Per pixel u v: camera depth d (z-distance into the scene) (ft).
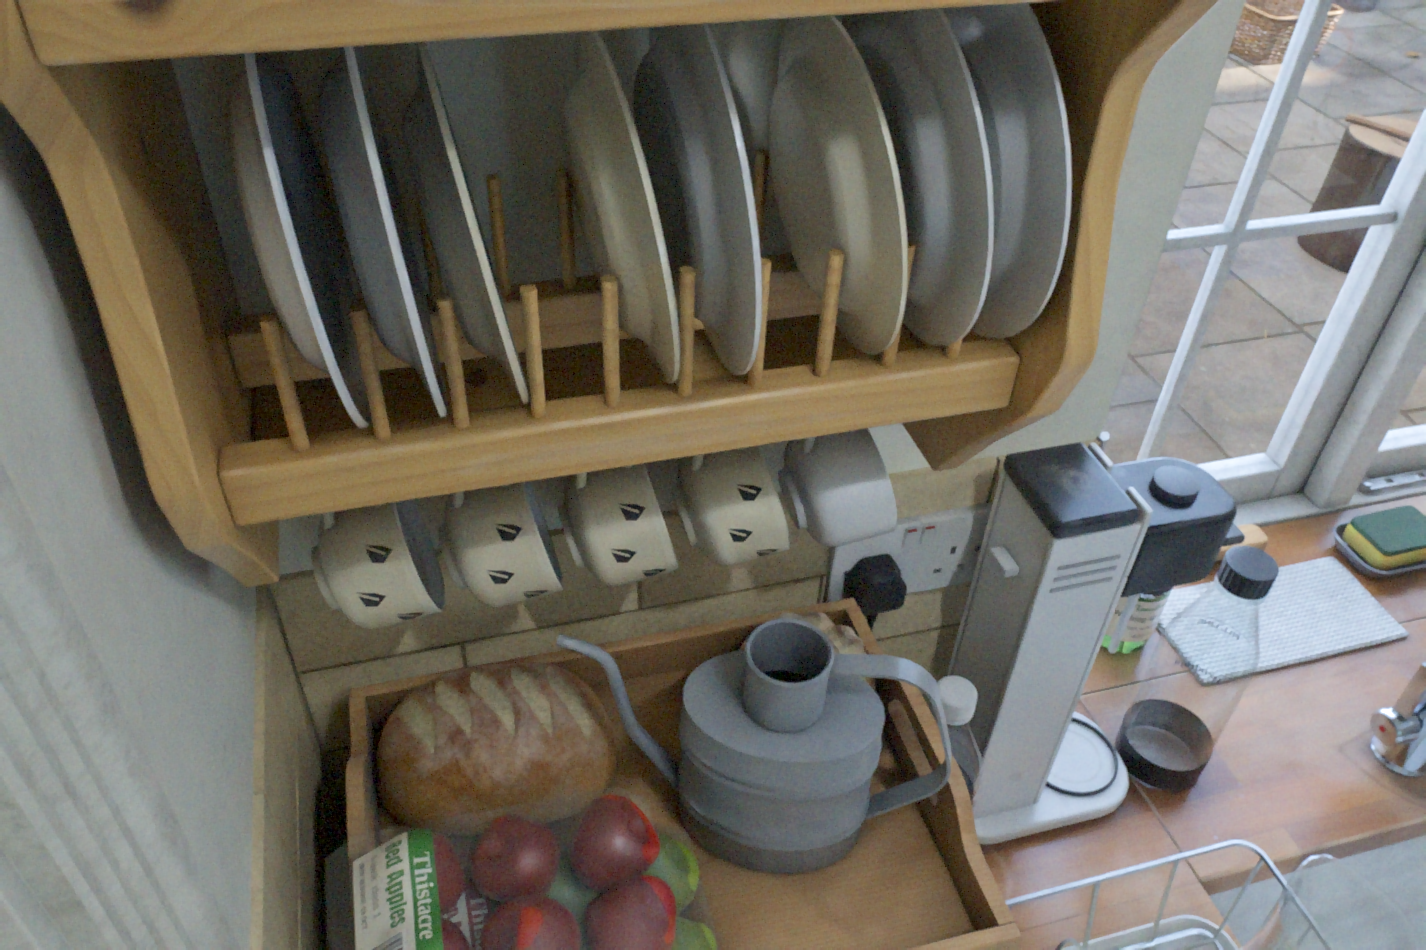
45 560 1.061
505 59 1.993
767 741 2.293
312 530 2.545
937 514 3.059
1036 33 1.634
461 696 2.559
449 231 1.555
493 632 2.890
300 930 2.307
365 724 2.666
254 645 2.431
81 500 1.421
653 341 1.765
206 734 1.874
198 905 1.408
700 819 2.518
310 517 2.520
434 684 2.624
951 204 1.698
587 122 1.631
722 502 2.401
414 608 2.286
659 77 1.654
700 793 2.461
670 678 2.960
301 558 2.588
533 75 2.025
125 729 1.219
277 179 1.374
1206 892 3.478
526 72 2.018
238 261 2.094
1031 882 3.388
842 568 3.062
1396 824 3.585
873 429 2.832
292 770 2.527
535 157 2.125
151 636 1.639
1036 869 3.421
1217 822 3.567
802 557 3.037
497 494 2.315
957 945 2.304
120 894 1.199
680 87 1.615
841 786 2.352
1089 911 3.046
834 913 2.480
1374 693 3.986
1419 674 3.466
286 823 2.349
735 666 2.440
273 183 1.371
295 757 2.596
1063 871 3.419
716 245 1.641
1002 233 1.782
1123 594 2.908
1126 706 3.904
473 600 2.797
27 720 1.017
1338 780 3.703
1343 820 3.588
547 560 2.304
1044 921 3.295
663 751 2.562
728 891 2.511
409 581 2.239
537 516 2.564
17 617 1.027
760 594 3.087
